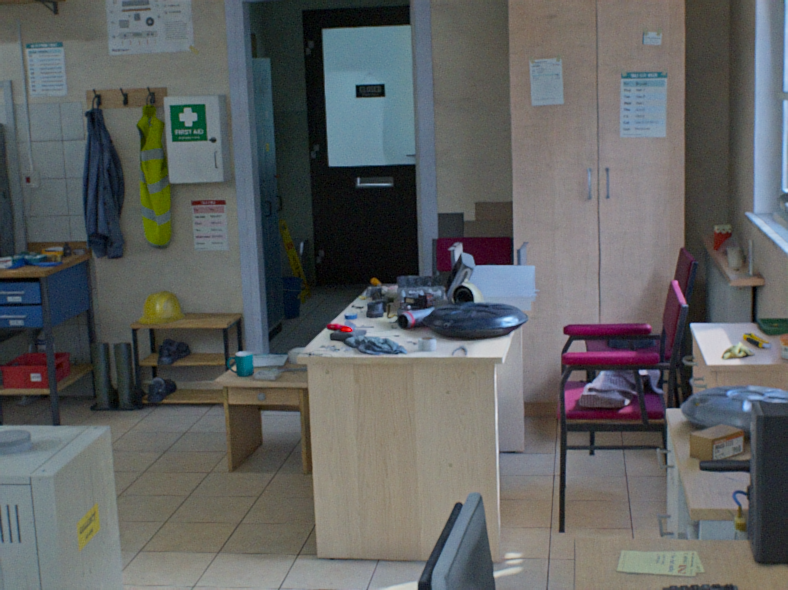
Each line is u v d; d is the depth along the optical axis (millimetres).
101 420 6383
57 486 2784
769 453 2368
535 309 6022
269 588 4234
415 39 6271
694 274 5318
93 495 3002
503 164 6334
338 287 9939
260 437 5839
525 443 5720
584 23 5744
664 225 5861
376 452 4355
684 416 3275
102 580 3051
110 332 6806
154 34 6464
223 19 6402
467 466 4310
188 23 6429
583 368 4499
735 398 3249
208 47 6440
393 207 9861
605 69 5768
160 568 4442
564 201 5907
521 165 5905
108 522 3100
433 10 6243
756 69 5157
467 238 6289
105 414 6492
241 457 5584
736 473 2941
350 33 9664
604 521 4722
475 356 4213
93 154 6489
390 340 4323
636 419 4532
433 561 2176
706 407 3222
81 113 6595
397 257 9930
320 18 9657
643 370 4799
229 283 6658
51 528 2779
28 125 6640
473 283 5056
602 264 5936
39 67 6584
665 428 4499
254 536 4713
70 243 6723
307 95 9778
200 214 6606
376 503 4391
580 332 4954
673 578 2367
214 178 6419
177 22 6436
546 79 5814
